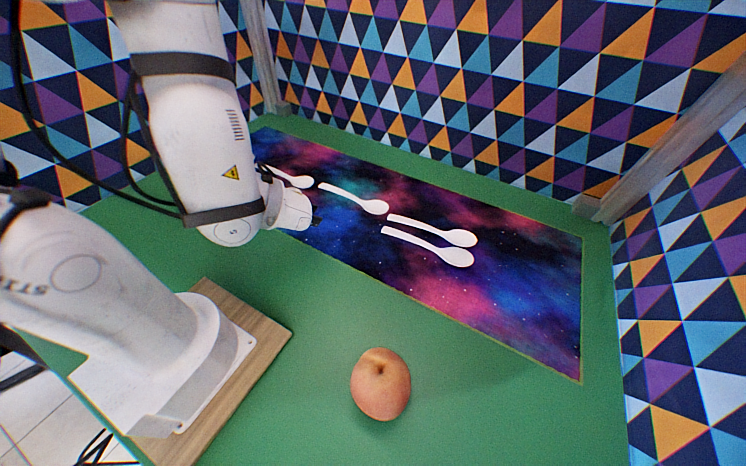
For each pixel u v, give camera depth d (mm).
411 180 669
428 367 382
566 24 445
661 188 479
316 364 379
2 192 162
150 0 192
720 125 408
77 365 367
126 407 267
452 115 634
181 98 214
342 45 654
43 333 186
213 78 240
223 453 312
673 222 418
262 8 690
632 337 398
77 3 445
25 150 460
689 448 270
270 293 450
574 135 540
